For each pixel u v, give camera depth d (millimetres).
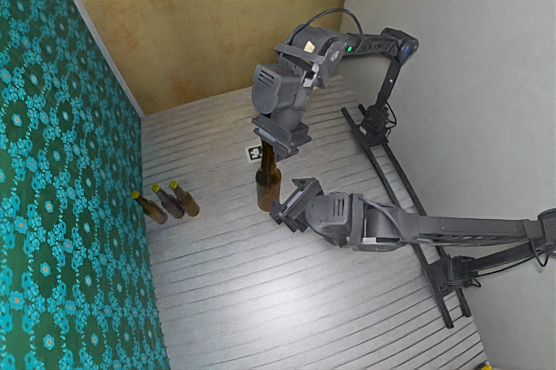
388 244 394
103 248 616
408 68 1187
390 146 1589
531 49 540
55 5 507
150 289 824
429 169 1262
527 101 620
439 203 1239
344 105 1247
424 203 1373
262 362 751
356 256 913
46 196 435
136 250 817
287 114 441
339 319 814
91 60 739
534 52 534
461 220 397
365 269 891
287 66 386
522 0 496
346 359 751
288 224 510
